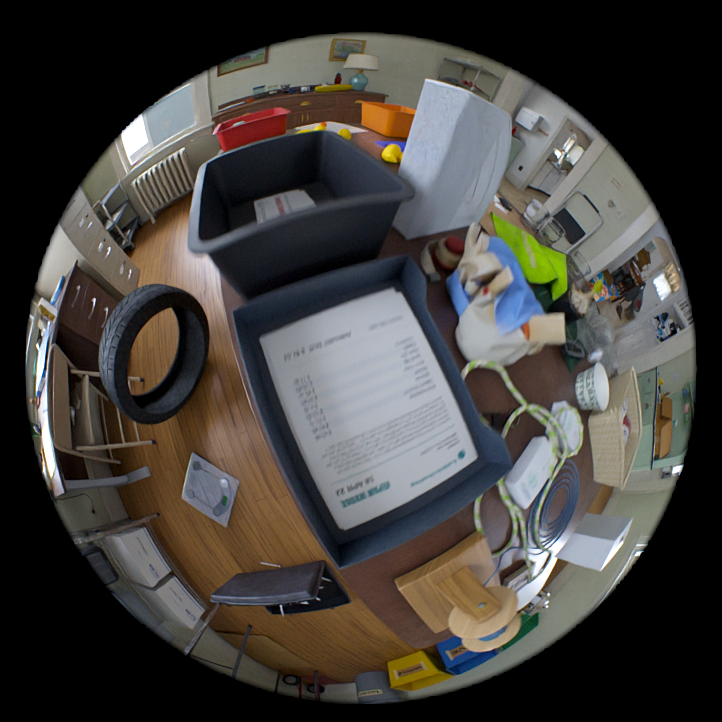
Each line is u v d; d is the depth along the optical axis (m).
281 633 0.578
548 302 0.397
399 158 0.453
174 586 0.412
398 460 0.269
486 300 0.252
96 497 0.410
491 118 0.115
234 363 1.017
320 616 0.686
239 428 0.944
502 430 0.305
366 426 0.275
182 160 0.824
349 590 0.775
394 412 0.284
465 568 0.205
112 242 0.616
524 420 0.314
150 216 1.112
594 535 0.268
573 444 0.280
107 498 0.513
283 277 0.276
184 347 0.949
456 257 0.332
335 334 0.301
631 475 0.924
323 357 0.291
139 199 0.824
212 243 0.159
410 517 0.244
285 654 0.453
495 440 0.254
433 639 0.174
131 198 0.802
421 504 0.260
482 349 0.282
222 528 0.788
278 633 0.573
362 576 0.225
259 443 0.941
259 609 0.639
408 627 0.191
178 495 0.786
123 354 0.422
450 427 0.288
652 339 0.690
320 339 0.296
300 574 0.612
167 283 1.074
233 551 0.757
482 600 0.127
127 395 0.464
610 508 0.921
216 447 0.901
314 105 0.829
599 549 0.193
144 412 0.565
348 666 0.464
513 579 0.210
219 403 0.958
